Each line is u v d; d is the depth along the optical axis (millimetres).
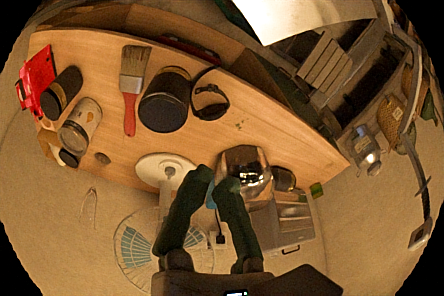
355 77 809
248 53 838
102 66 221
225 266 581
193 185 139
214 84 292
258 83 663
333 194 1144
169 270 68
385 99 545
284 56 831
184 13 753
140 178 507
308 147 461
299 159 508
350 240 793
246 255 116
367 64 686
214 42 867
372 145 645
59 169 407
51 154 353
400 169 553
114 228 451
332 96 959
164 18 690
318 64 643
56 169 395
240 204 154
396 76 396
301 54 1003
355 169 1006
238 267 108
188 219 112
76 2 282
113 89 267
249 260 106
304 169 567
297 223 534
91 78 232
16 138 219
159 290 58
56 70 176
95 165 466
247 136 407
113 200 515
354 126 767
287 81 838
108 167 478
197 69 265
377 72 707
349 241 797
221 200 158
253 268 101
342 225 936
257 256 115
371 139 666
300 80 1103
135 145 403
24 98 102
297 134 412
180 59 246
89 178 494
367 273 432
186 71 263
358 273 520
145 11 618
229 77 282
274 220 492
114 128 349
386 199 622
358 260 608
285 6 245
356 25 625
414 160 123
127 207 535
